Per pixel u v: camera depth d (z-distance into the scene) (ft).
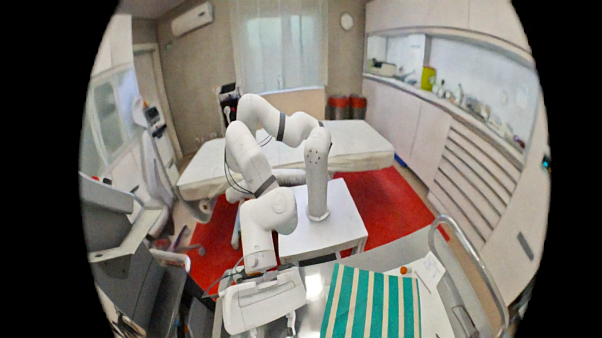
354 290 1.228
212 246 4.071
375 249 1.527
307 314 1.099
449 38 4.017
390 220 4.794
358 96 8.872
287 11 6.520
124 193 0.561
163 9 3.648
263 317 0.760
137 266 0.619
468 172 3.331
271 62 7.643
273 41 7.131
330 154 3.265
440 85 5.306
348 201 2.469
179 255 1.251
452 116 3.735
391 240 4.229
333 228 2.095
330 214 2.284
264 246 0.955
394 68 7.817
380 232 4.487
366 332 0.950
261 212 1.007
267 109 1.708
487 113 3.050
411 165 6.221
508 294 1.272
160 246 2.299
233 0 5.439
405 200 5.422
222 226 4.687
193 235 4.265
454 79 4.444
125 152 2.476
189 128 8.008
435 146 4.711
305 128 1.888
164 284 0.863
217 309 0.816
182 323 0.981
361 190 5.976
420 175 5.696
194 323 0.952
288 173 2.783
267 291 0.876
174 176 5.563
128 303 0.387
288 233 1.233
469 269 2.869
